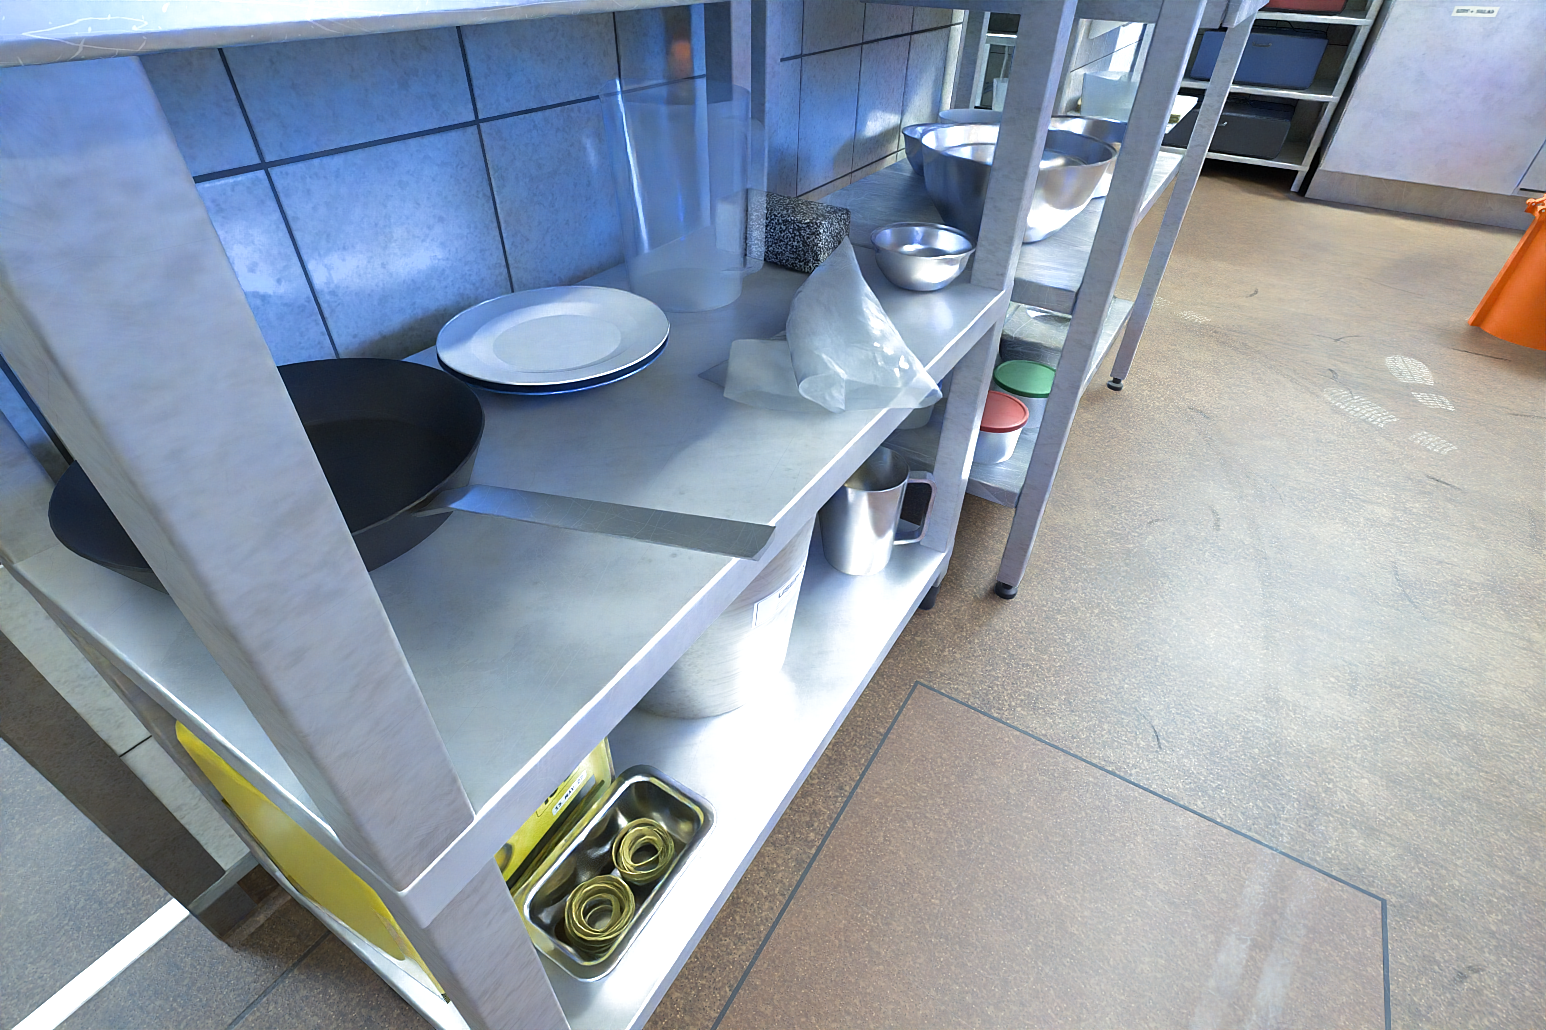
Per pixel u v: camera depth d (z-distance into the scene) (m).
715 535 0.340
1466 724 1.005
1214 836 0.872
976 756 0.949
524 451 0.549
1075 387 0.932
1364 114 2.771
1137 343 1.641
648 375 0.645
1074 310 0.884
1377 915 0.805
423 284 0.693
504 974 0.394
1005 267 0.801
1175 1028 0.717
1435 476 1.474
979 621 1.135
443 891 0.321
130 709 0.557
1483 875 0.842
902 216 1.087
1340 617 1.159
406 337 0.696
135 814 0.632
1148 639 1.114
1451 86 2.615
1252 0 0.970
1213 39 3.055
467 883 0.336
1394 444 1.564
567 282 0.846
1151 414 1.639
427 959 0.375
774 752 0.798
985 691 1.030
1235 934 0.786
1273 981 0.752
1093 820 0.884
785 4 1.011
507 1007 0.409
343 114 0.583
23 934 0.759
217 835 0.708
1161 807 0.899
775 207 0.839
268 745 0.350
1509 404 1.713
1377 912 0.807
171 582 0.208
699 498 0.509
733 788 0.764
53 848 0.829
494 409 0.595
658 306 0.693
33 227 0.141
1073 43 2.304
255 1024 0.702
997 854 0.848
